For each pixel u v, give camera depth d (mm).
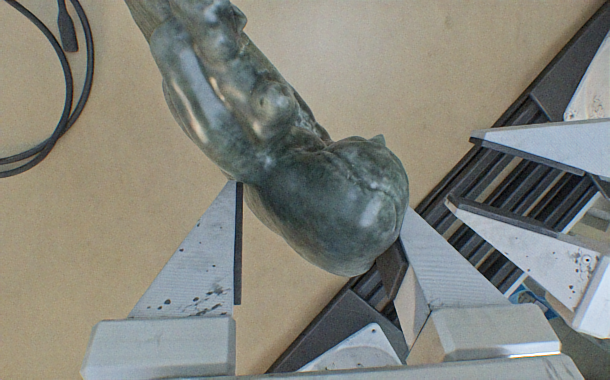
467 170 429
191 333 76
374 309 435
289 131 107
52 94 349
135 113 368
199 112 89
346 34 391
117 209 386
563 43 445
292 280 445
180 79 86
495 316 87
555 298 139
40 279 386
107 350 71
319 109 404
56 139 349
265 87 81
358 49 398
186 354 73
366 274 441
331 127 411
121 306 410
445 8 406
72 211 377
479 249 453
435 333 85
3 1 325
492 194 468
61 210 375
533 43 437
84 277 395
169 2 82
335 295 459
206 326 77
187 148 386
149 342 74
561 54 412
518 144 120
